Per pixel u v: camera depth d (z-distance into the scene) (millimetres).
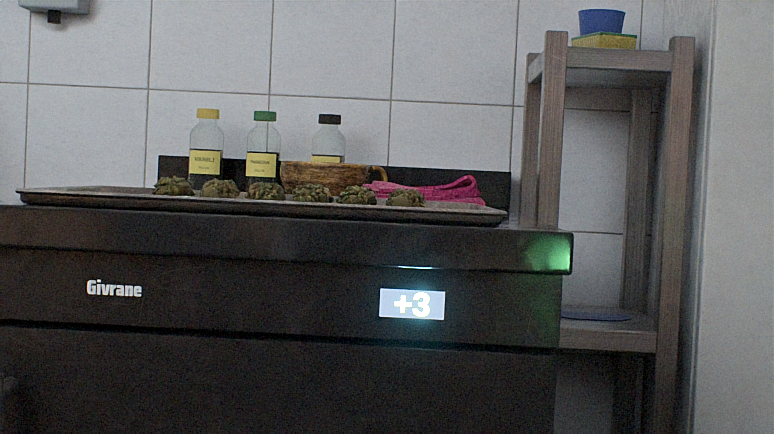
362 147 1850
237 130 1855
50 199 1062
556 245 1028
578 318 1625
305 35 1847
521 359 1045
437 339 1054
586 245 1845
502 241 1030
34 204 1067
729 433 1491
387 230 1032
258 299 1058
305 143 1853
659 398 1530
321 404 1052
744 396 1489
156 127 1859
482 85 1841
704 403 1490
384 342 1075
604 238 1844
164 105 1857
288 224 1035
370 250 1033
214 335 1068
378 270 1054
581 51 1519
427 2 1839
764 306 1484
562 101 1520
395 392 1049
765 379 1487
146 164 1862
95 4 1855
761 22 1472
